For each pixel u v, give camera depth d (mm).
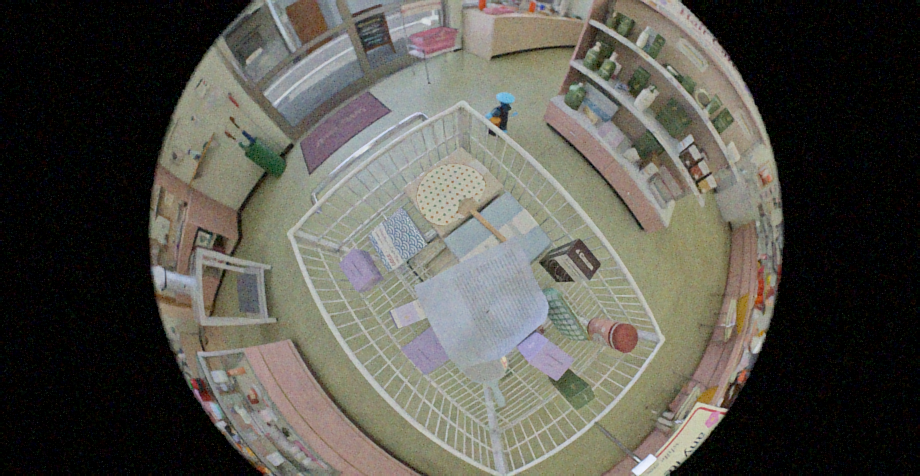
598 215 1142
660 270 1029
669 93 473
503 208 448
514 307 401
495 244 427
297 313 976
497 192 465
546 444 720
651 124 626
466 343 394
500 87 1457
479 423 360
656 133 620
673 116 523
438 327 404
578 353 923
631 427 636
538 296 407
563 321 373
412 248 458
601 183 1205
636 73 546
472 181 462
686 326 866
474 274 411
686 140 507
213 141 440
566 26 1375
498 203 452
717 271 961
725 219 1092
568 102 1018
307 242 357
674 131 580
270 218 1162
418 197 453
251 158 870
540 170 332
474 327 403
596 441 660
